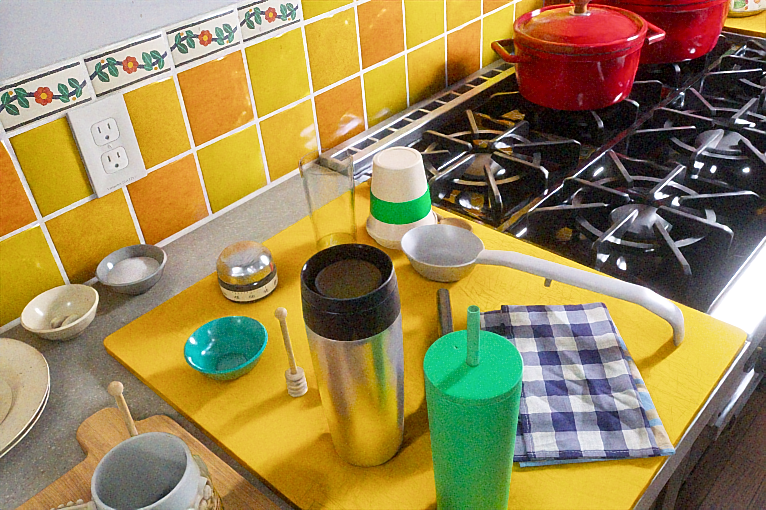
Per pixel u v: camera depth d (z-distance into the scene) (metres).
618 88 1.164
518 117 1.282
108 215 0.895
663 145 1.123
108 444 0.665
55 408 0.735
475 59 1.366
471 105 1.283
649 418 0.643
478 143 1.210
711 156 1.057
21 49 0.756
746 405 1.828
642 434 0.627
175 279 0.905
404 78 1.229
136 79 0.856
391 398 0.583
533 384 0.683
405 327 0.779
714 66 1.360
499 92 1.333
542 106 1.204
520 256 0.787
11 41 0.746
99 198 0.877
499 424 0.477
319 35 1.048
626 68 1.147
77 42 0.798
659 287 0.865
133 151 0.883
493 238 0.906
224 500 0.605
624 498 0.586
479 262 0.799
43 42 0.770
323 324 0.525
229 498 0.607
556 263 0.775
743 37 1.463
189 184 0.971
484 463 0.499
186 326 0.807
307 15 1.017
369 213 0.977
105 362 0.787
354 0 1.077
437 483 0.546
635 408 0.645
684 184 1.041
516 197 1.059
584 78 1.136
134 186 0.908
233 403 0.705
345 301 0.509
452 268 0.799
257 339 0.745
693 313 0.763
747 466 1.679
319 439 0.660
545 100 1.189
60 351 0.807
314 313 0.525
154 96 0.882
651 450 0.614
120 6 0.819
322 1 1.029
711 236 0.896
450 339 0.505
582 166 1.082
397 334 0.554
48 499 0.619
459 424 0.475
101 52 0.812
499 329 0.755
